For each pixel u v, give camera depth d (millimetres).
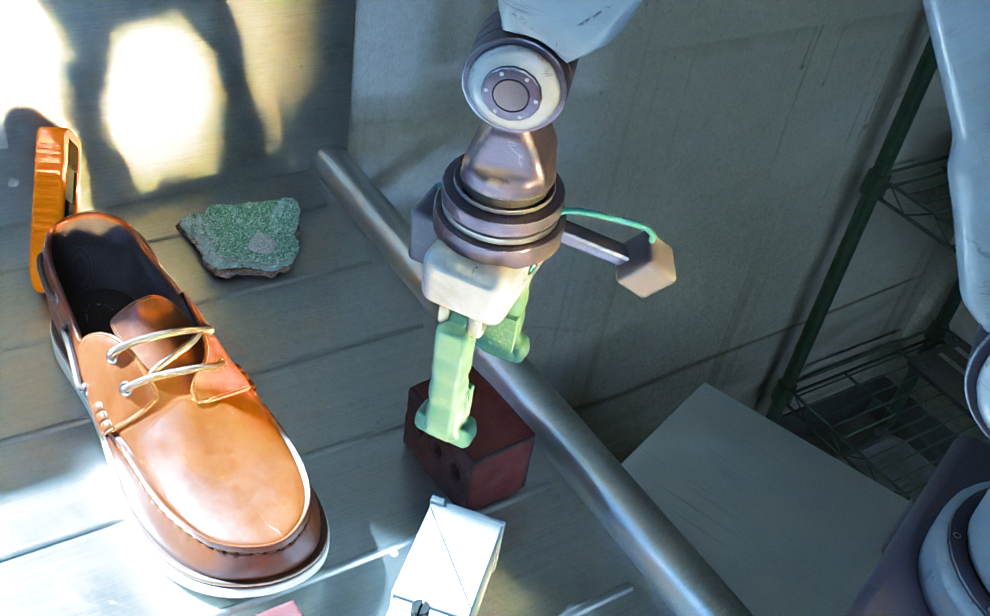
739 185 1421
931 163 1673
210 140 874
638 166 1279
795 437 866
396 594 548
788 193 1500
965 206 376
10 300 754
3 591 567
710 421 867
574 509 669
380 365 752
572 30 431
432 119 1056
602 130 1204
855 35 1353
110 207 860
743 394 1822
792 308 1723
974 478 542
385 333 778
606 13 423
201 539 560
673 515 779
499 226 497
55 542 596
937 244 1870
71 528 605
